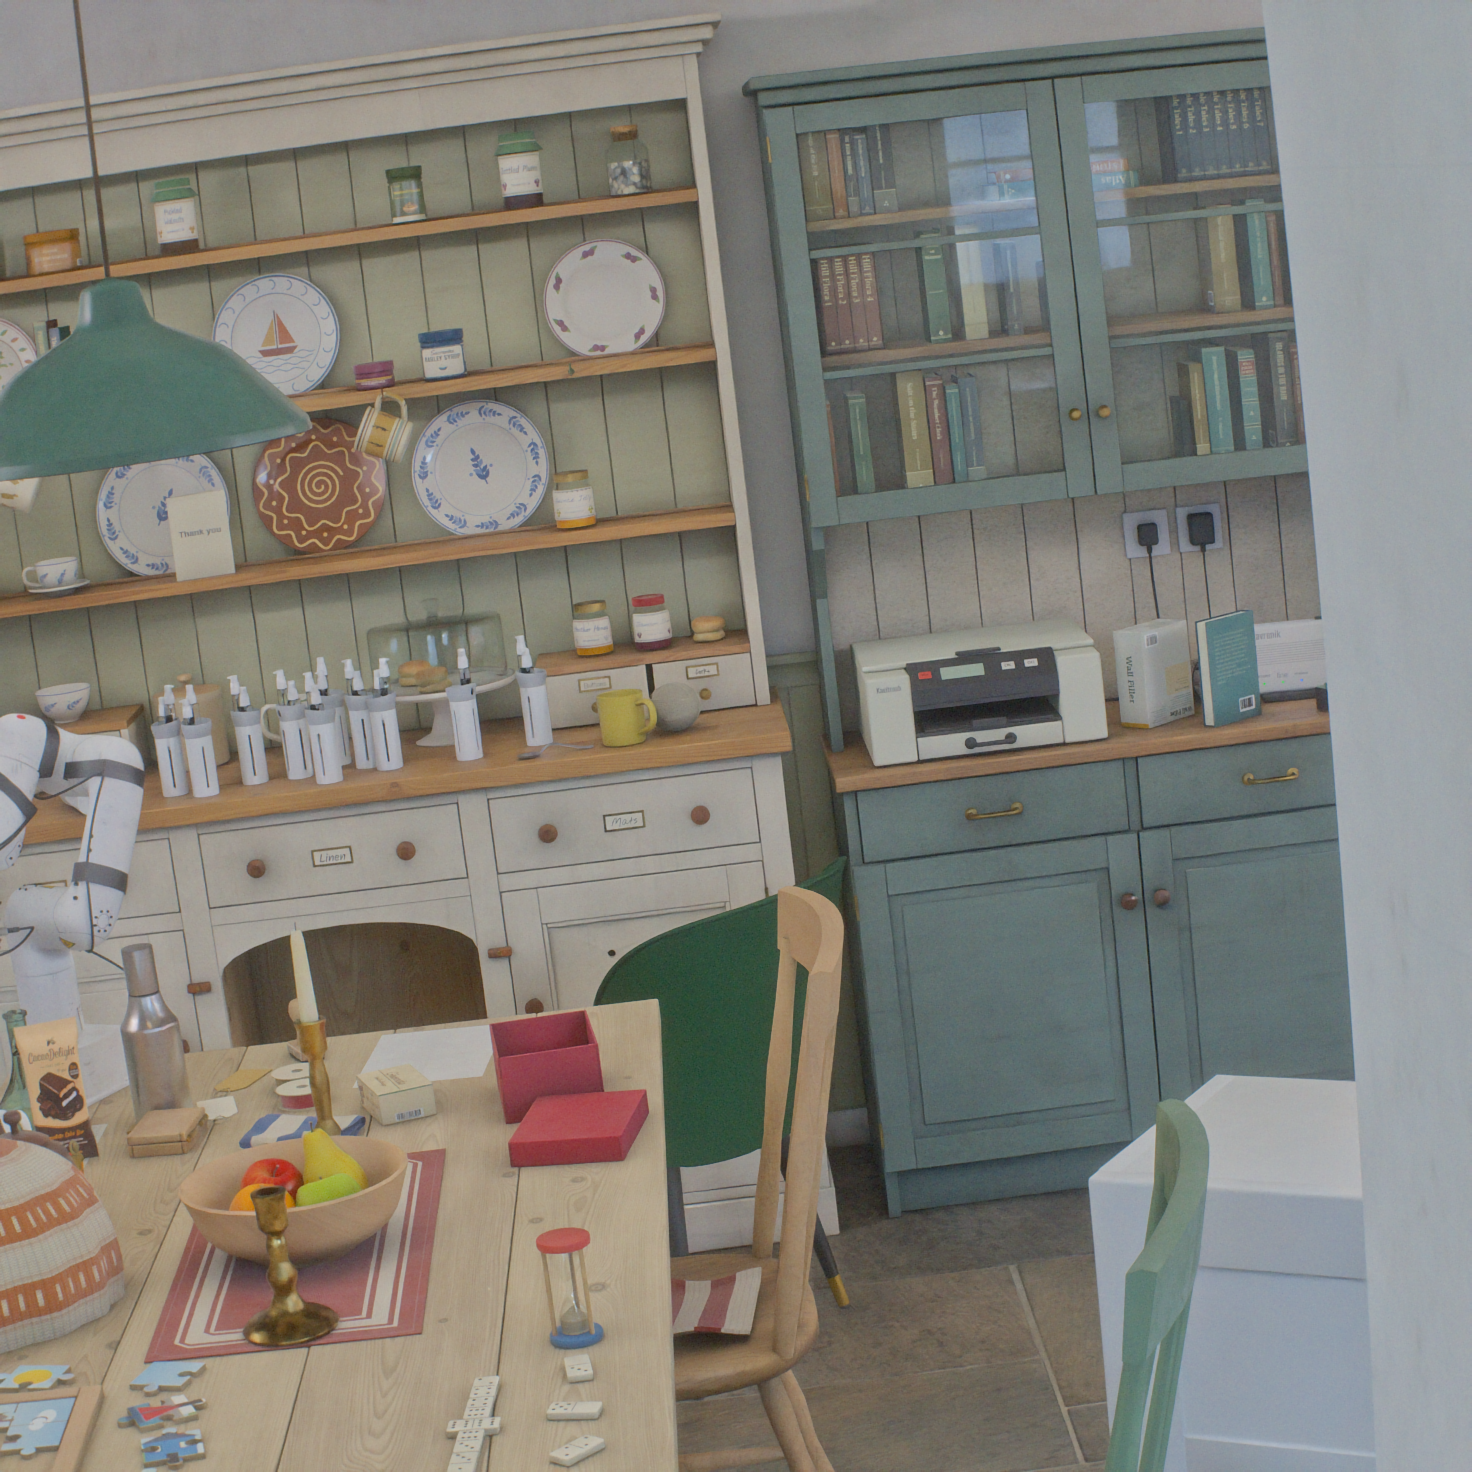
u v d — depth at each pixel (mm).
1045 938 5200
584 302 5365
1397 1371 738
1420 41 567
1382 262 624
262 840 5074
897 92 5340
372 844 5085
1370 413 654
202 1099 3777
